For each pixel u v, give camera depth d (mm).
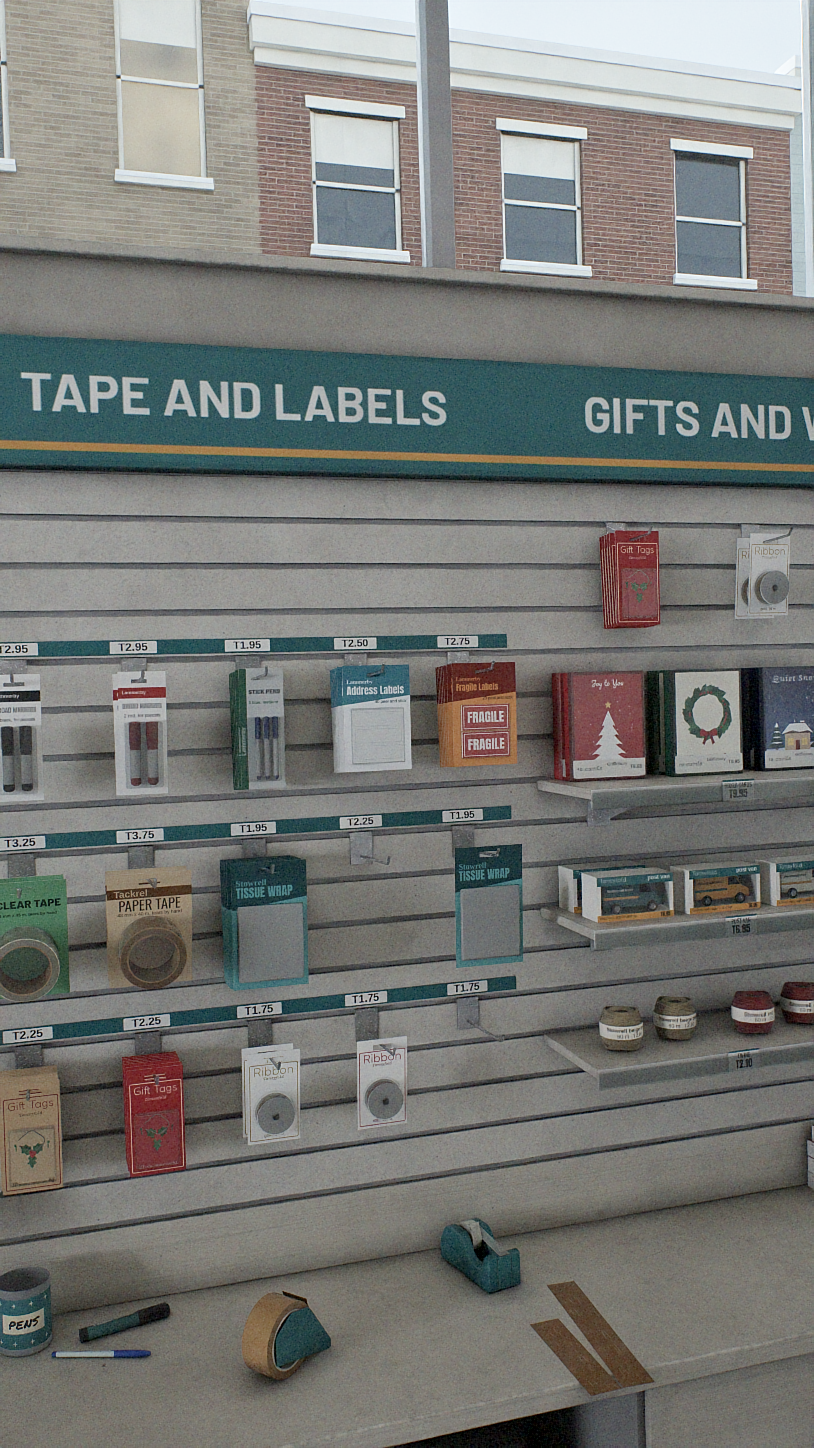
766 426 2228
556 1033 2148
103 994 1933
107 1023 1928
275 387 1957
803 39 2427
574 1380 1693
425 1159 2092
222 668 1972
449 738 1984
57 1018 1906
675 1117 2235
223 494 1967
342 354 1989
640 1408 1768
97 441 1876
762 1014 2093
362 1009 2051
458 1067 2107
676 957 2229
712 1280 1963
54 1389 1708
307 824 2018
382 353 2061
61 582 1895
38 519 1893
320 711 2022
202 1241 1981
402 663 2062
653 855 2224
